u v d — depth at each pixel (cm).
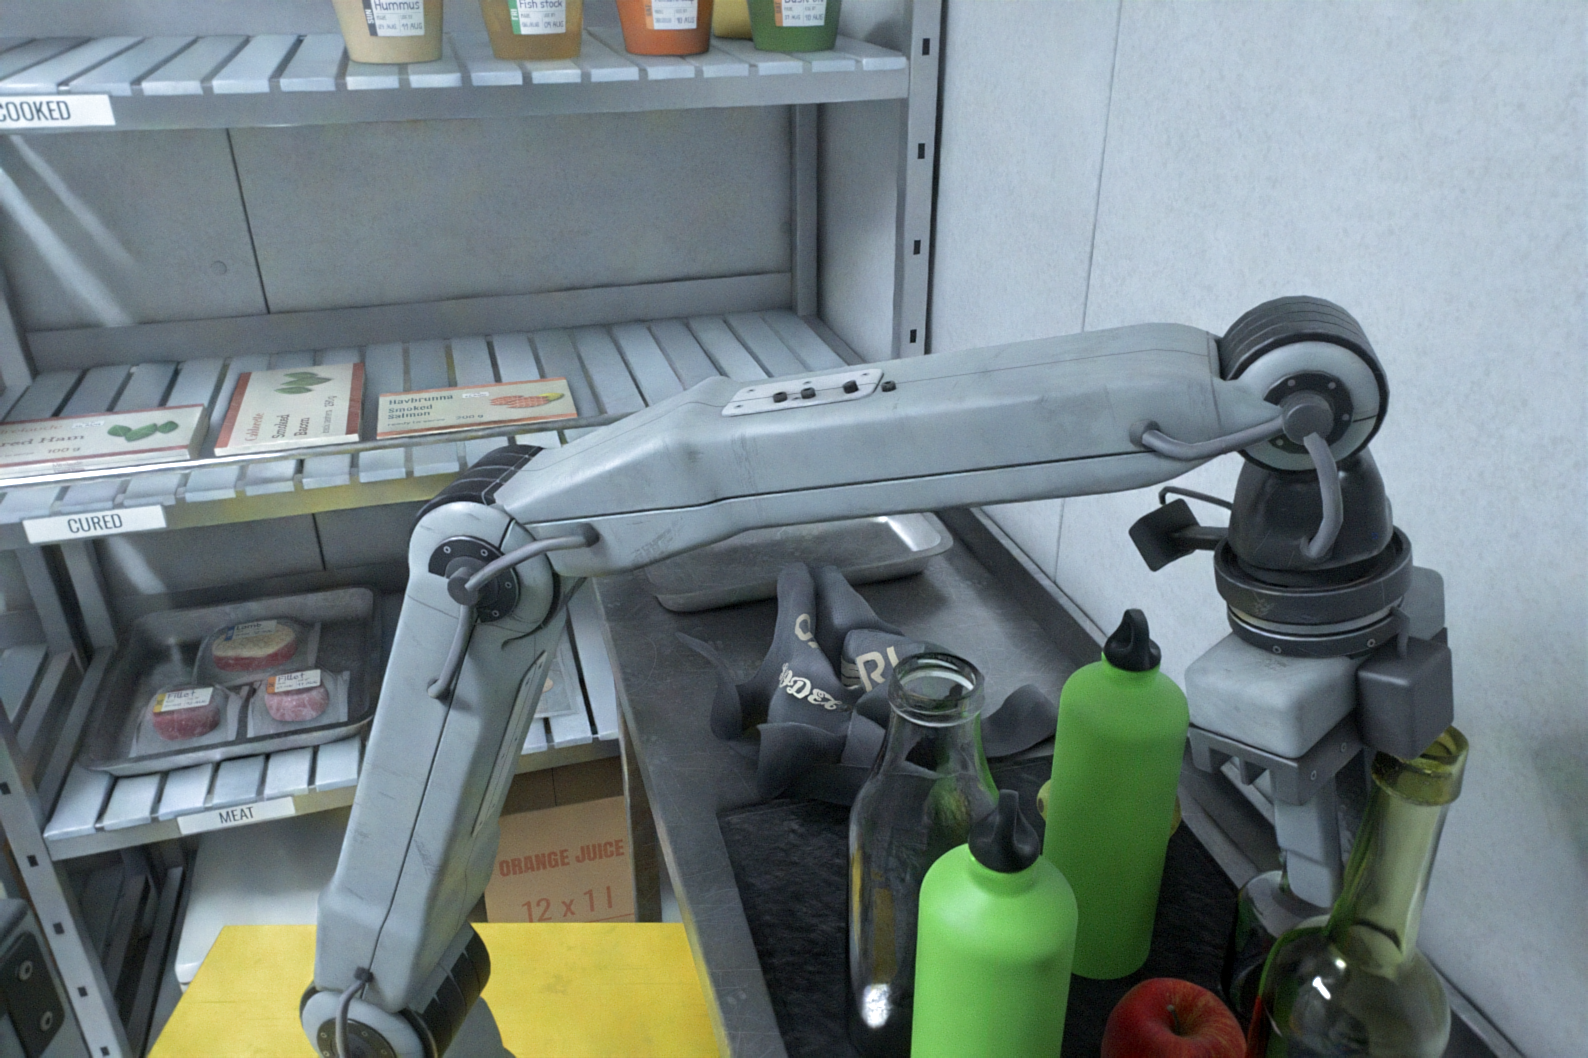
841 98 121.1
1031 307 111.9
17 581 163.9
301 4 142.0
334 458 127.5
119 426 128.7
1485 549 65.4
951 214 126.5
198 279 153.3
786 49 124.4
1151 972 76.4
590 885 167.6
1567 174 58.0
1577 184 57.6
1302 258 76.0
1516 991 67.9
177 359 155.4
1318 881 51.0
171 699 146.4
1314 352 40.7
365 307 159.0
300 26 142.9
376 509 173.3
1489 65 61.3
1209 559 90.0
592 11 150.8
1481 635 66.5
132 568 167.4
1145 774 68.2
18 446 124.0
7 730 127.5
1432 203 65.8
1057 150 103.5
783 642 100.8
